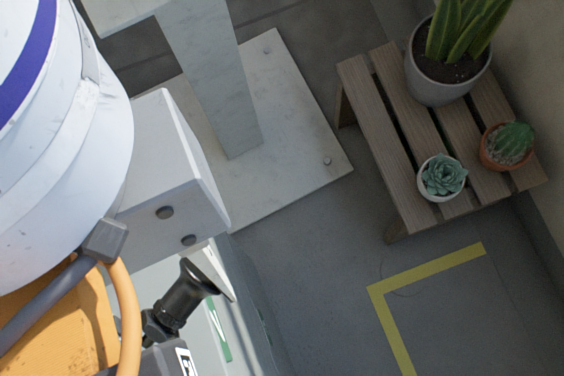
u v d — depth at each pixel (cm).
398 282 140.0
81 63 15.3
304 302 139.9
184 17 83.8
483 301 138.3
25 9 12.9
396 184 115.5
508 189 114.4
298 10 157.8
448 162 107.9
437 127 141.2
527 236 141.3
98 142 16.3
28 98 13.2
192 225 22.4
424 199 114.6
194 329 40.4
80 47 15.4
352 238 143.0
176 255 41.7
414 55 108.8
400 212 114.2
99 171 16.6
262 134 148.9
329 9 157.5
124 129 17.8
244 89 114.4
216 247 71.3
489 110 118.2
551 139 114.1
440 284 139.6
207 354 40.0
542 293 138.2
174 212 21.2
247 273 103.9
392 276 140.4
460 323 137.4
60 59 14.3
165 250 23.1
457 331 137.0
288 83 151.8
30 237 15.5
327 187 146.2
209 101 111.7
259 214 144.1
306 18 157.2
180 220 21.8
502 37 117.7
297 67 152.9
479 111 118.3
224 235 88.3
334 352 137.0
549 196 123.4
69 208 16.0
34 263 16.2
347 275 141.0
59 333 17.0
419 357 136.0
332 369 136.2
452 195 107.8
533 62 110.1
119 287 16.7
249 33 156.9
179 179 20.3
